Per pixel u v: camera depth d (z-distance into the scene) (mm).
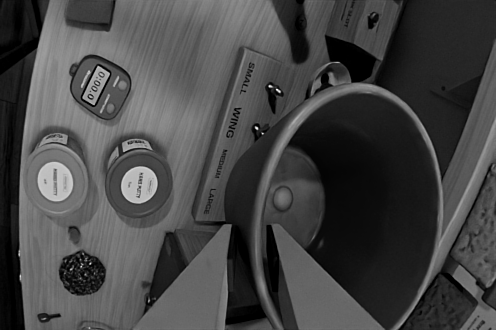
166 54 369
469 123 156
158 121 403
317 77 502
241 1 385
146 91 377
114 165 343
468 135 156
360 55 535
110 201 360
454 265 244
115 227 436
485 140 146
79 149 359
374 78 508
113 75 331
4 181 942
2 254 1039
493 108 142
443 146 399
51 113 319
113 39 325
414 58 457
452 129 388
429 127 423
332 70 512
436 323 187
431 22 428
